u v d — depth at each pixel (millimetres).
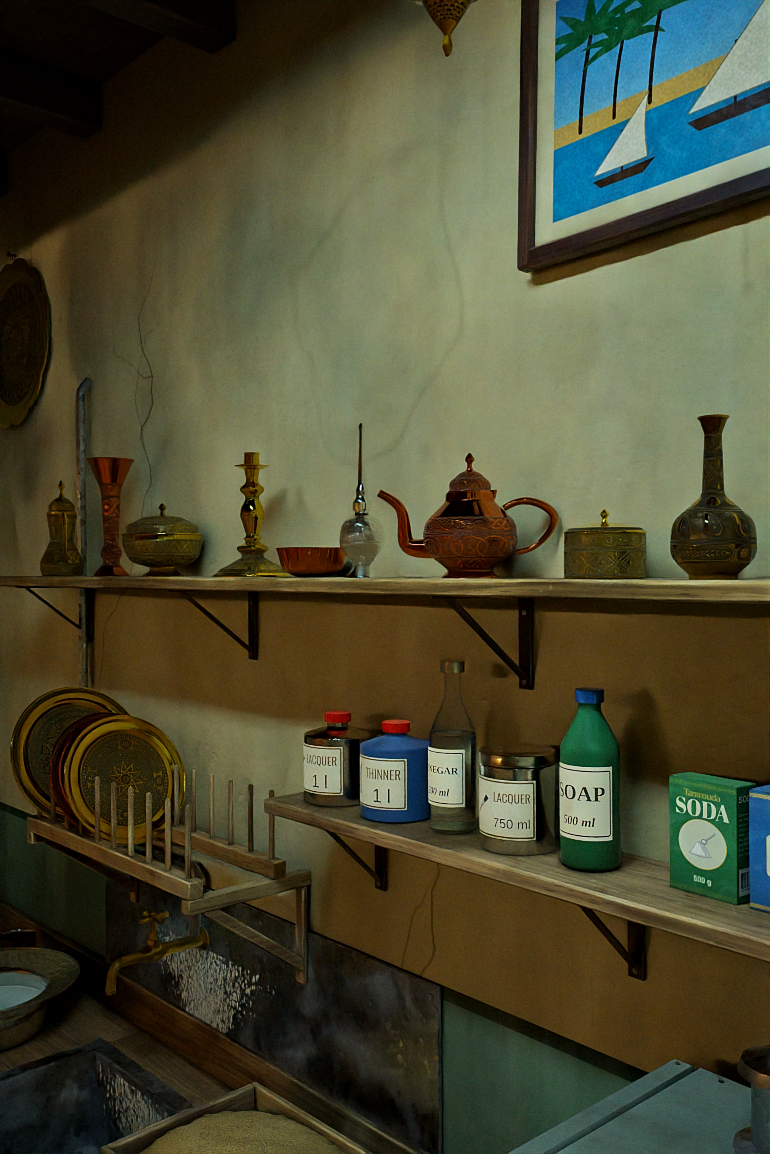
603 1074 1405
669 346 1315
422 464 1651
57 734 2207
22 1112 2109
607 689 1391
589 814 1272
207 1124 1705
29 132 2700
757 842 1137
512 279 1507
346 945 1807
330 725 1668
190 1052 2157
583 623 1419
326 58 1818
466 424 1578
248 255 2002
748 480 1237
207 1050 2108
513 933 1521
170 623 2239
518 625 1495
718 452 1148
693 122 1266
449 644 1611
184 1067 2132
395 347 1695
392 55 1692
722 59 1241
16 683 2853
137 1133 1684
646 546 1343
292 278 1899
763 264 1221
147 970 2309
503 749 1399
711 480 1148
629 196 1331
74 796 1984
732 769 1257
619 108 1348
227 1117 1726
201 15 1968
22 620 2818
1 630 2926
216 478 2097
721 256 1260
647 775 1347
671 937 1324
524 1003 1508
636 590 1117
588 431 1409
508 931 1528
